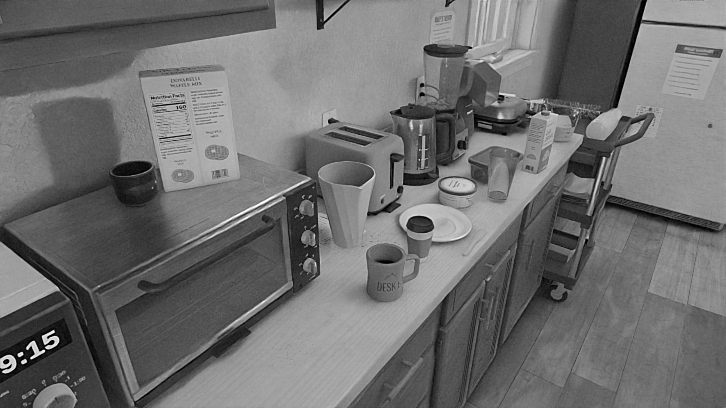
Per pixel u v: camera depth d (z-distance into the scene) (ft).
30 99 2.730
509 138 6.219
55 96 2.832
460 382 5.192
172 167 2.836
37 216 2.624
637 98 9.391
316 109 4.821
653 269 8.690
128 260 2.259
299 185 3.008
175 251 2.353
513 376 6.481
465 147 5.373
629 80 9.353
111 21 1.958
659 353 6.869
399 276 3.234
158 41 2.216
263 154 4.393
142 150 3.392
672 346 6.993
